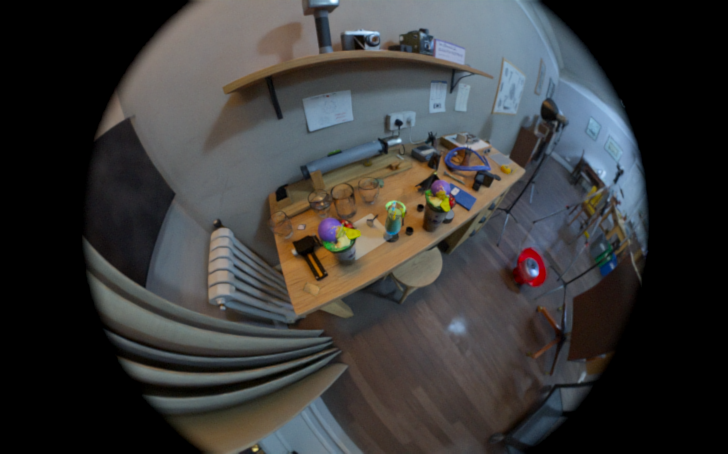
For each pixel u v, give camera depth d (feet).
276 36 0.856
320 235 1.164
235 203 2.135
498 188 2.139
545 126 5.063
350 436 1.500
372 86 1.905
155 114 0.531
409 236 1.747
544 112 1.716
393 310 3.484
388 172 2.327
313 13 0.629
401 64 1.749
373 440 1.405
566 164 7.184
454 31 1.325
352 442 1.354
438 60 1.266
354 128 2.330
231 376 0.460
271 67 0.795
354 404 2.120
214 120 1.197
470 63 1.977
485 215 3.368
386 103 2.215
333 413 1.947
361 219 1.929
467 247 4.278
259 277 2.480
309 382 1.360
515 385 1.556
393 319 3.353
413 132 2.911
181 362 0.287
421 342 2.949
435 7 0.895
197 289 1.360
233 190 1.981
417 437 1.339
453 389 2.076
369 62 1.590
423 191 2.156
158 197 0.900
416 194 2.128
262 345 1.044
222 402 0.356
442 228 1.774
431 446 1.037
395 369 2.624
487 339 2.661
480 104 3.029
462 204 1.922
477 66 2.065
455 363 2.490
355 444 1.319
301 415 1.367
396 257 1.611
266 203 2.478
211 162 1.511
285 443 0.777
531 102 4.020
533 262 3.001
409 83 2.061
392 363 2.721
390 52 1.072
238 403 0.500
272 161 2.056
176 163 1.146
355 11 0.892
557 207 4.819
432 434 1.324
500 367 2.085
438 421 1.568
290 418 0.521
